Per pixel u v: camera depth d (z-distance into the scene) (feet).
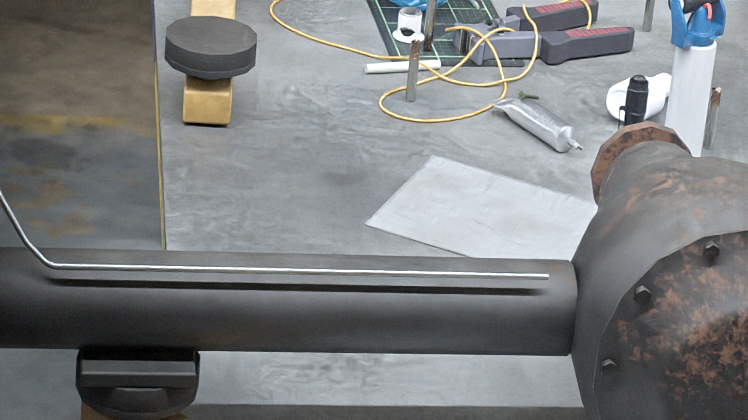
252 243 7.761
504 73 9.313
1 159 13.005
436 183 8.329
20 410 10.736
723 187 6.465
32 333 6.231
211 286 6.315
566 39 9.451
